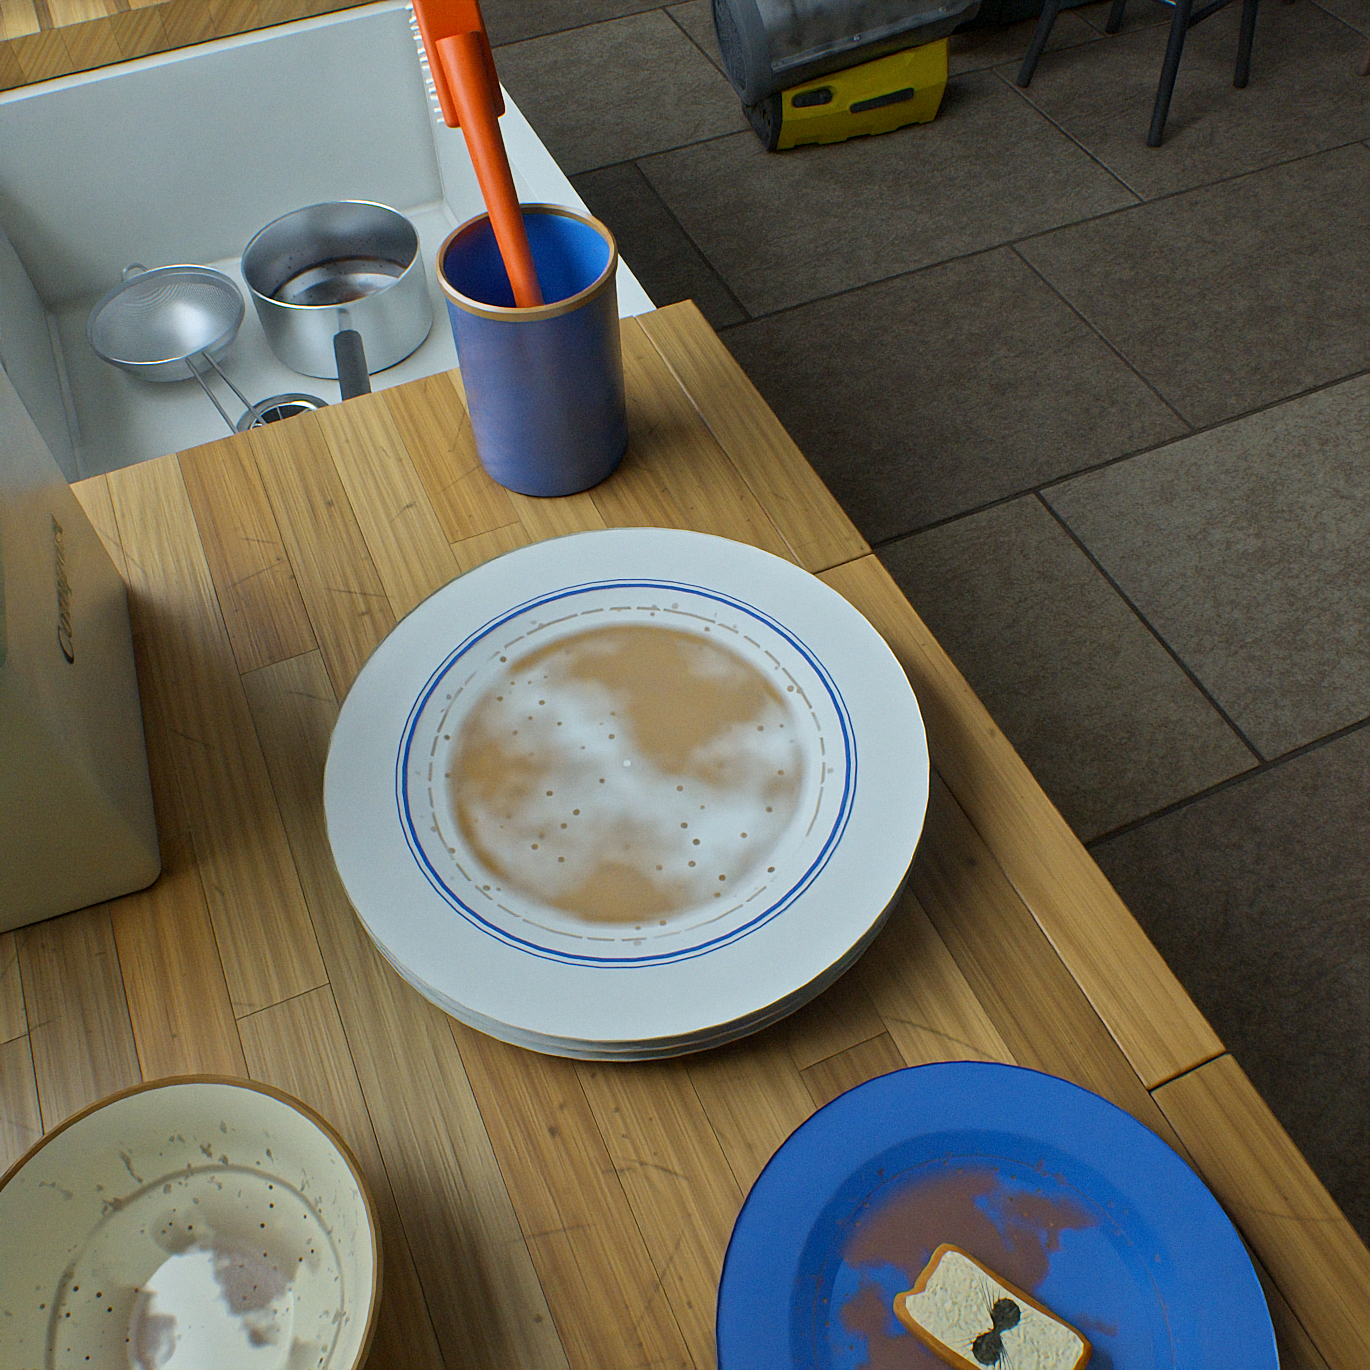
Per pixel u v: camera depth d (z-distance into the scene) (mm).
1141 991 539
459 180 1212
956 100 2646
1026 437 2042
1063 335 2190
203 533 709
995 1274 457
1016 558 1891
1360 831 1607
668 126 2609
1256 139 2542
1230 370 2129
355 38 1156
